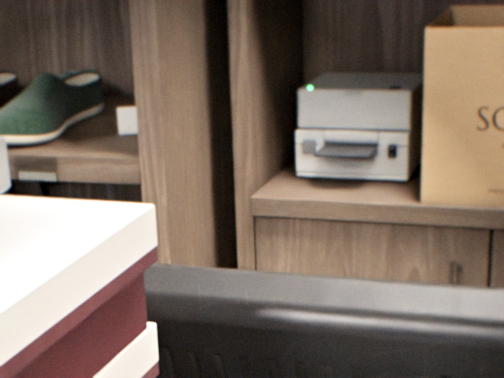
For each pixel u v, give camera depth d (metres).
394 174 1.926
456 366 0.482
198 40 1.862
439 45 1.728
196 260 1.947
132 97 2.225
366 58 2.062
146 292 0.522
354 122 1.931
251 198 1.909
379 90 1.901
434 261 1.854
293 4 2.021
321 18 2.064
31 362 0.372
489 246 1.818
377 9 2.024
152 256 0.437
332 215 1.871
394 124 1.909
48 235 0.408
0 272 0.376
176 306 0.515
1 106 2.101
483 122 1.748
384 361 0.493
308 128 1.968
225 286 0.514
